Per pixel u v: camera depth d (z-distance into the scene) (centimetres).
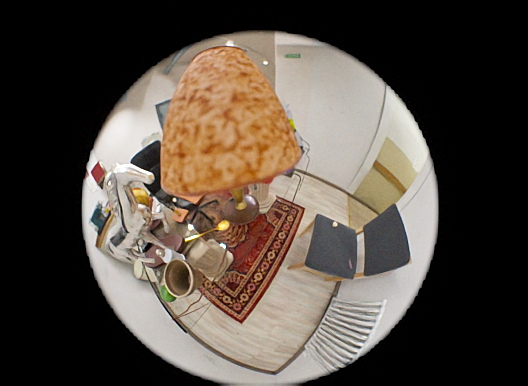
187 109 5.6
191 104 5.4
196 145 7.9
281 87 79.5
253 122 8.5
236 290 75.9
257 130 9.0
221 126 7.6
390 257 18.3
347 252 51.7
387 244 24.0
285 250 101.6
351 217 124.8
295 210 133.8
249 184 10.9
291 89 76.8
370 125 49.8
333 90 46.5
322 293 68.6
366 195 127.3
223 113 6.9
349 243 55.3
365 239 45.7
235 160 9.6
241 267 90.9
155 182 66.9
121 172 5.5
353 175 125.9
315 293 70.2
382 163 70.7
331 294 65.5
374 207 124.9
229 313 59.7
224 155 9.0
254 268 90.5
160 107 69.5
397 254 14.0
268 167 11.3
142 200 23.2
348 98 42.7
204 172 9.3
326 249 55.2
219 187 10.4
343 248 54.4
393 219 24.0
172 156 8.3
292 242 107.4
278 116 9.9
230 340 37.9
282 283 80.8
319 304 61.3
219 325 49.2
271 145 10.5
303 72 41.7
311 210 134.3
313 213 131.1
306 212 132.0
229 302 67.4
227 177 10.1
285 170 12.5
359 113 49.6
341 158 122.3
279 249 102.5
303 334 40.7
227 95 5.9
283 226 119.5
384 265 20.1
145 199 25.0
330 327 29.2
